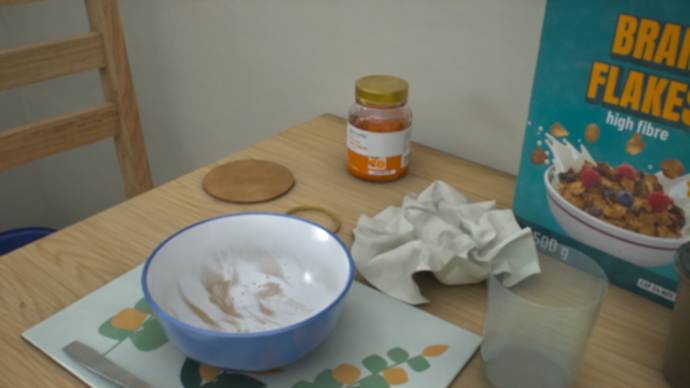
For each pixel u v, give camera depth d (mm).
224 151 1113
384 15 807
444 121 809
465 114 786
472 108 777
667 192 520
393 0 790
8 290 555
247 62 995
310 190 722
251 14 951
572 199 580
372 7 813
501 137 766
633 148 526
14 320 521
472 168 779
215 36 1019
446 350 497
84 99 1349
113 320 518
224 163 774
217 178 730
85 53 967
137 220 659
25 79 917
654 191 527
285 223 536
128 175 1078
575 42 529
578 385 475
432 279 584
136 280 564
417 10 775
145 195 703
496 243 623
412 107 831
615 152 538
